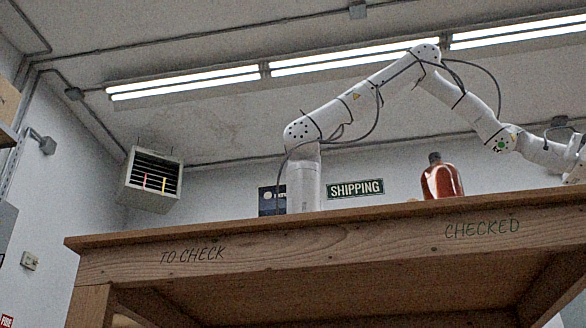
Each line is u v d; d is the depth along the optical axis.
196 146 4.142
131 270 1.014
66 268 3.412
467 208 0.930
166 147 4.148
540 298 1.277
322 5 2.896
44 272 3.174
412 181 3.969
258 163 4.378
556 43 3.060
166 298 1.390
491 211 0.928
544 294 1.245
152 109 3.708
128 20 2.971
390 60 3.211
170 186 3.773
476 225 0.919
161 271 0.999
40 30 3.028
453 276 1.265
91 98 3.588
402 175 4.017
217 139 4.058
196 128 3.923
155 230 1.021
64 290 3.360
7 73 3.045
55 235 3.332
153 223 4.249
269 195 4.167
